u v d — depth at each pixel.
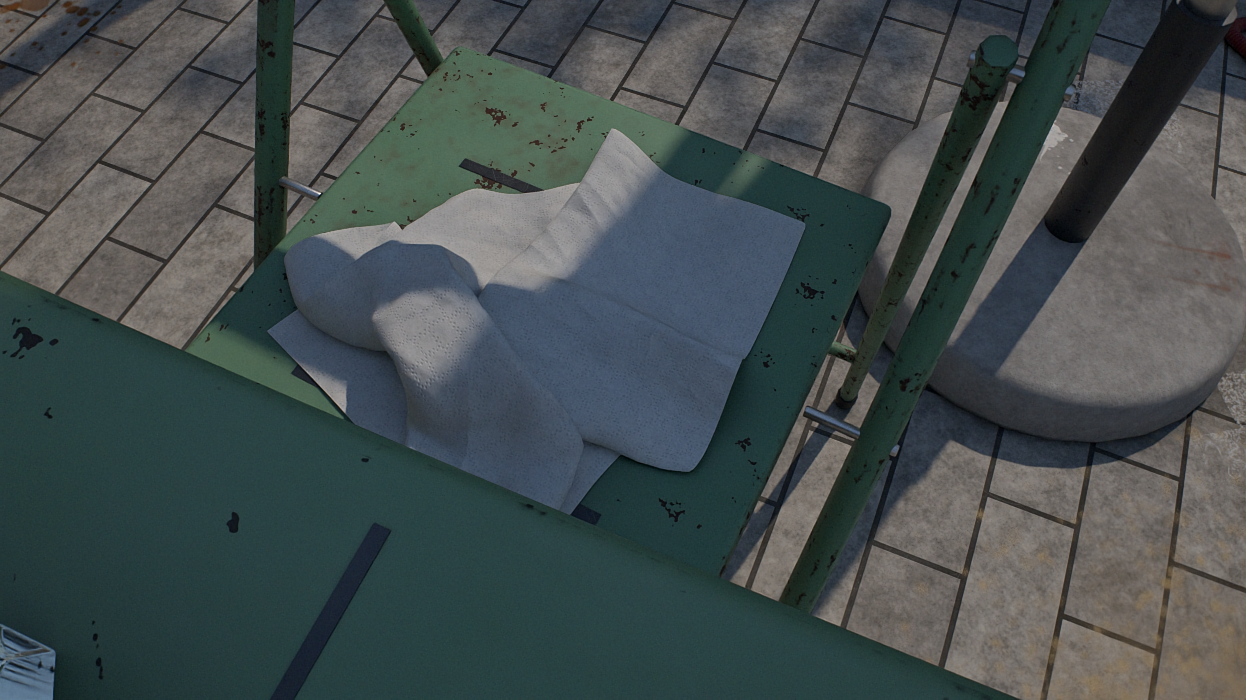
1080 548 0.936
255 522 0.185
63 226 1.161
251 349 0.537
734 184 0.604
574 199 0.566
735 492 0.491
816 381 1.039
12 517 0.186
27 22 1.370
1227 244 1.048
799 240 0.578
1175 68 0.807
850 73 1.296
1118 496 0.965
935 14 1.363
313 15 1.366
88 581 0.179
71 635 0.173
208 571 0.180
